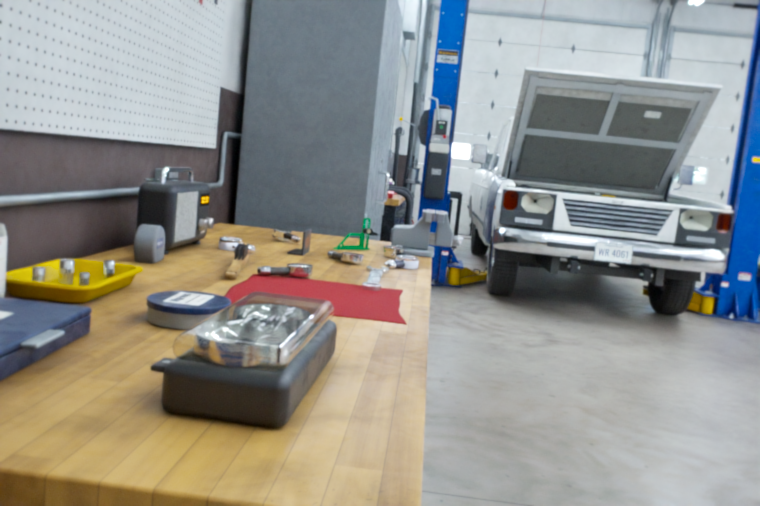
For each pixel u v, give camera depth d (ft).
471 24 40.406
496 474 8.863
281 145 7.986
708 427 11.523
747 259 22.233
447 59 22.255
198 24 6.396
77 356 2.545
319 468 1.837
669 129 21.366
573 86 20.523
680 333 19.067
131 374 2.412
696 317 21.840
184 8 6.020
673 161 22.339
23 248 4.112
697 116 20.816
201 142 6.832
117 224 5.317
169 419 2.057
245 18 8.018
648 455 10.031
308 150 7.969
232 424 2.068
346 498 1.689
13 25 3.696
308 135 7.951
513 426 10.630
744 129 22.693
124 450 1.823
